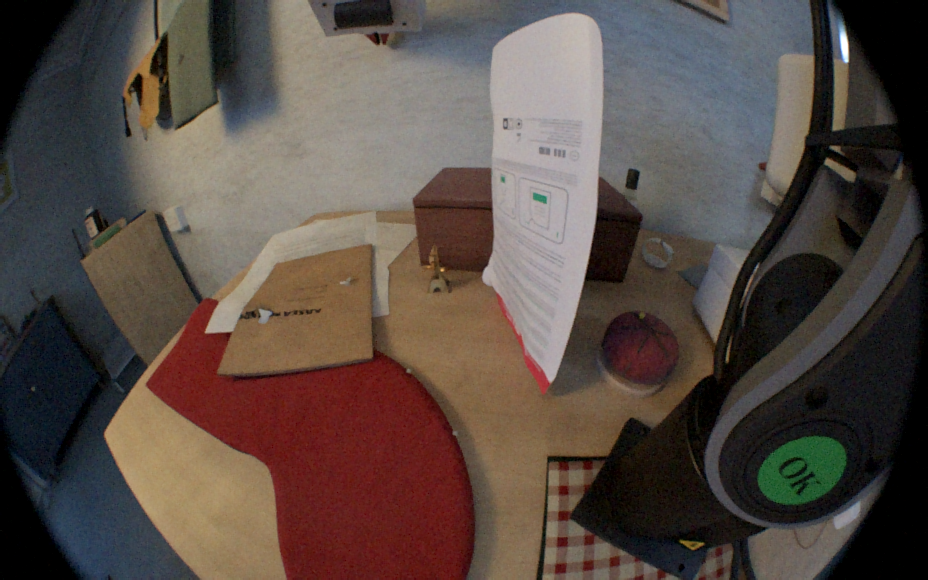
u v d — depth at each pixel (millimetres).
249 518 97
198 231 665
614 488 102
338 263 328
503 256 195
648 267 302
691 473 55
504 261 195
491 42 294
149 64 218
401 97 370
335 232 418
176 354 194
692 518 51
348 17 205
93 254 351
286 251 378
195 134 445
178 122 308
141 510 321
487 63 316
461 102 362
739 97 208
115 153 507
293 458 134
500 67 121
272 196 530
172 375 172
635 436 133
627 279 283
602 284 278
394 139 417
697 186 335
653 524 68
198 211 609
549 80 95
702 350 186
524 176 134
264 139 444
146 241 594
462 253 295
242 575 63
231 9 212
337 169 468
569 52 81
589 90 84
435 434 153
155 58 235
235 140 451
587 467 129
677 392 160
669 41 210
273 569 74
